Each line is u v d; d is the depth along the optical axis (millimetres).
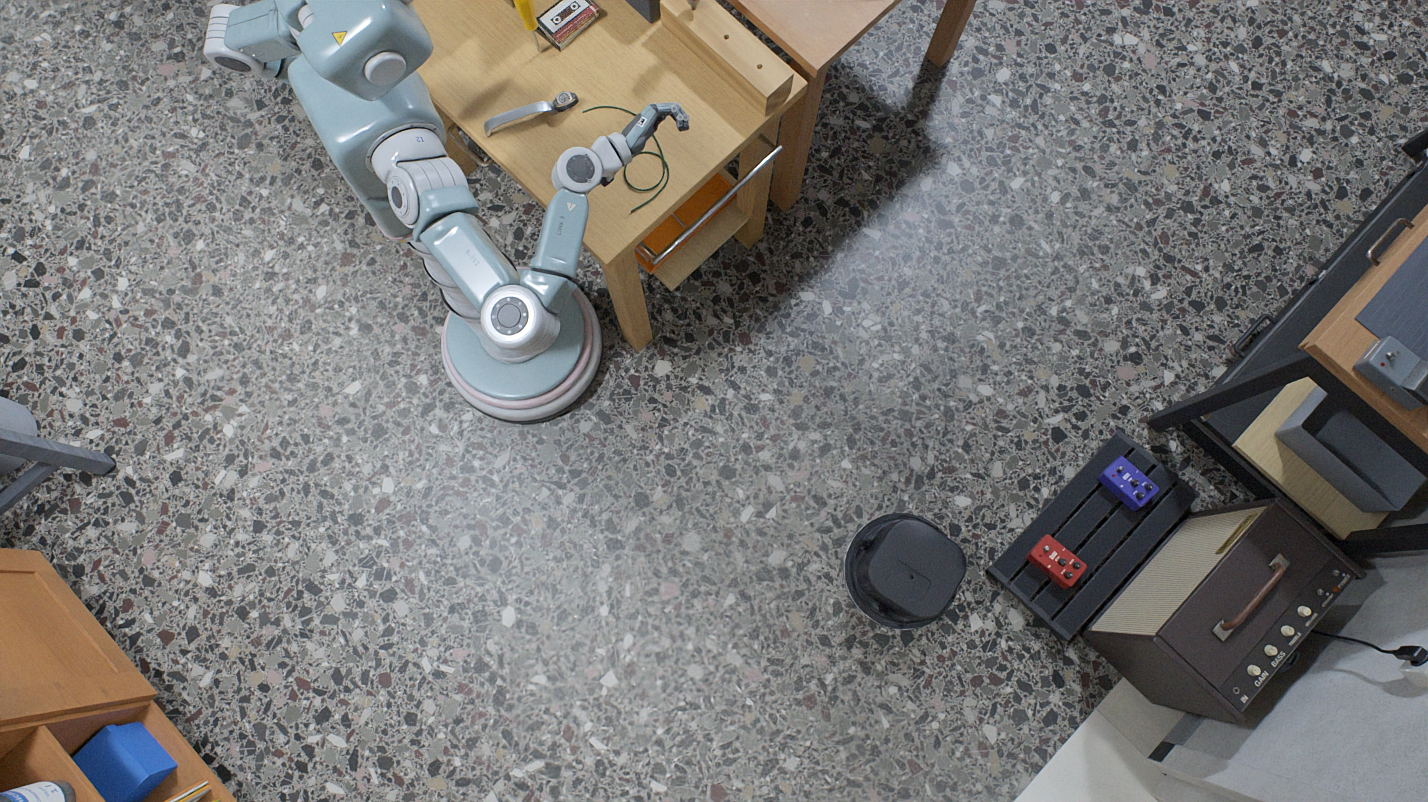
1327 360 1656
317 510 2317
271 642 2245
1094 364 2415
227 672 2229
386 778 2178
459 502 2324
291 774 2179
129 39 2607
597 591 2277
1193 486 2345
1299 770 1743
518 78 1745
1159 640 1873
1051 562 2209
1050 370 2410
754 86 1668
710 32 1691
